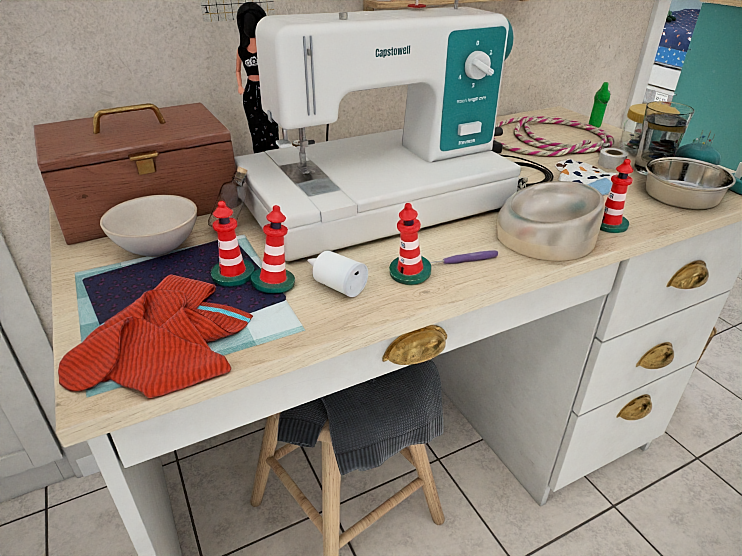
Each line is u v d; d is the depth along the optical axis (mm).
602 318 947
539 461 1227
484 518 1249
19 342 1089
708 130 2404
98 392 556
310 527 1229
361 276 695
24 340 1091
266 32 697
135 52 933
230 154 855
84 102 936
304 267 756
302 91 711
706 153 1008
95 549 1184
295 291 708
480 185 846
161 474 1245
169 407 562
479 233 839
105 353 578
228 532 1218
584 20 1343
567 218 819
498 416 1336
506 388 1272
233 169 870
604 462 1263
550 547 1192
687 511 1265
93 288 704
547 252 765
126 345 594
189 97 1011
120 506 642
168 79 979
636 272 893
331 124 1172
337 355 638
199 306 666
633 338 1009
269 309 674
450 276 738
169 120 877
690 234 871
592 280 863
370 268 754
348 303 686
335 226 756
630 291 916
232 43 997
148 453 620
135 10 902
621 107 1565
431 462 1378
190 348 591
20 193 963
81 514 1253
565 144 1140
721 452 1405
